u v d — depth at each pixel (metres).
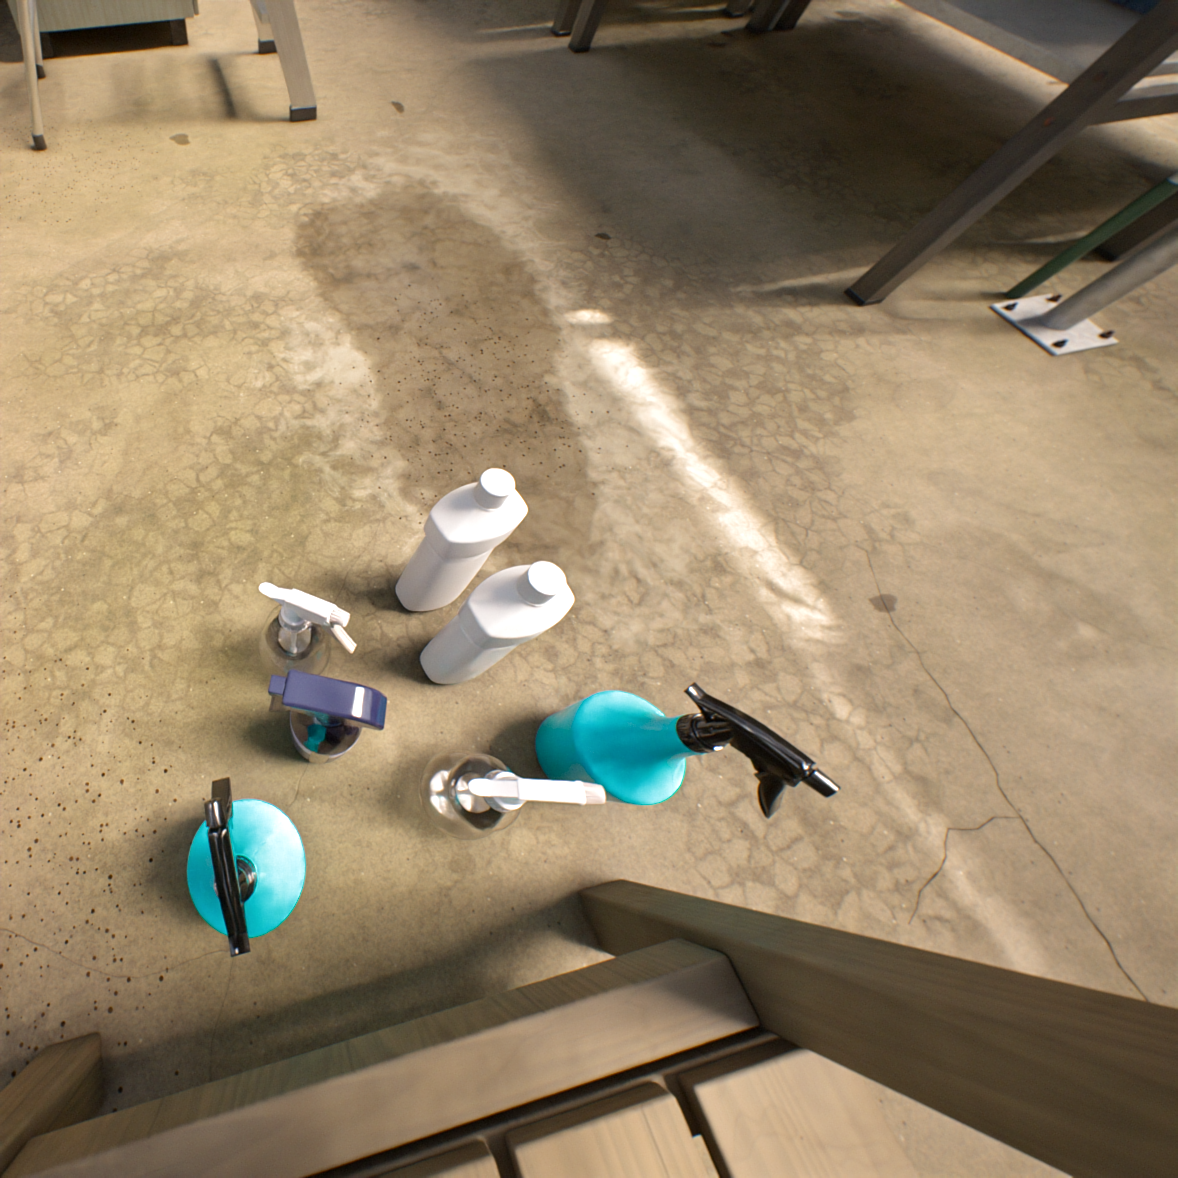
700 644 0.651
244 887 0.337
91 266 1.010
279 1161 0.302
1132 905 0.523
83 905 0.525
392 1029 0.361
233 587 0.689
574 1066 0.321
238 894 0.320
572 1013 0.333
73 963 0.503
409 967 0.501
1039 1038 0.203
